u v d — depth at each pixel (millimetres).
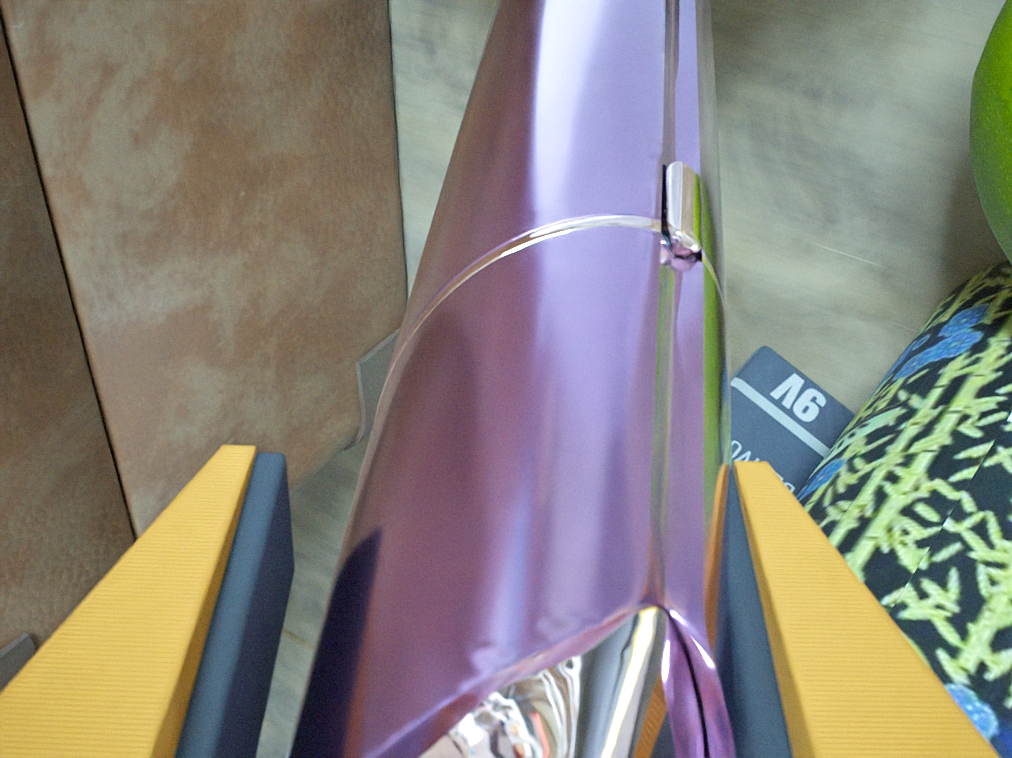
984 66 178
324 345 312
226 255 271
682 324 93
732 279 277
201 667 72
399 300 332
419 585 74
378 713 68
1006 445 187
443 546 75
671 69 122
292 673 498
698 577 75
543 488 77
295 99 271
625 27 124
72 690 66
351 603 78
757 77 247
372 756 66
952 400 201
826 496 195
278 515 86
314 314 304
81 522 264
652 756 69
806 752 66
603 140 107
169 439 277
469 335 91
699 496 80
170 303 263
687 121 116
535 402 83
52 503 255
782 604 75
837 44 234
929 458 189
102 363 253
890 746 65
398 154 314
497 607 70
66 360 244
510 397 84
